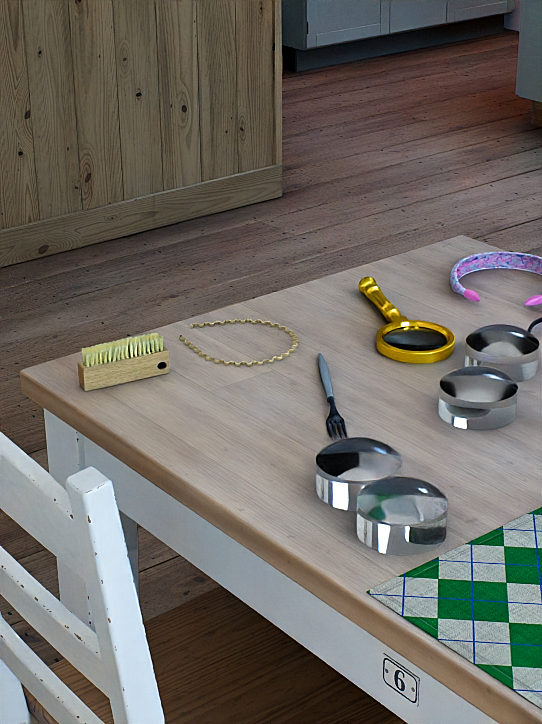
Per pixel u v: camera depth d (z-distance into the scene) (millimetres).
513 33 6756
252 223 4271
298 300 1726
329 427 1414
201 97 4171
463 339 1615
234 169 4339
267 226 4229
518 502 1281
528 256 1812
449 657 1072
